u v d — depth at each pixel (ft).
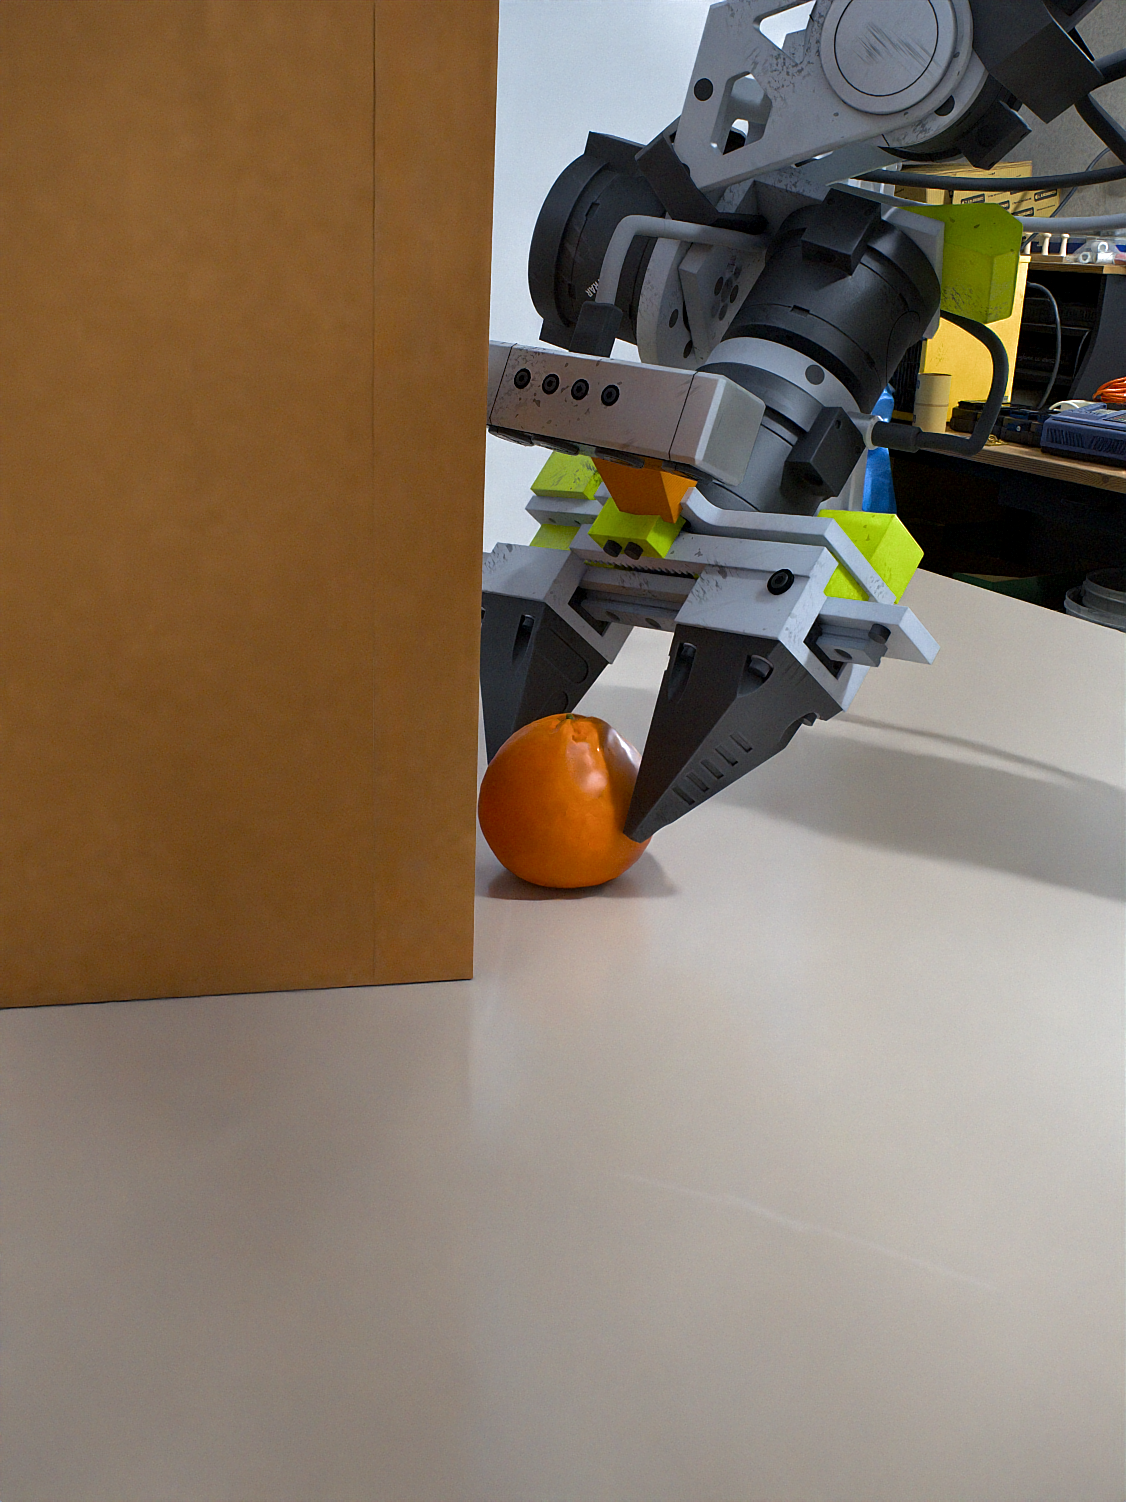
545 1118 1.124
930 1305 0.940
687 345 1.736
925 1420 0.847
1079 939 1.448
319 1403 0.843
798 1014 1.289
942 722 2.089
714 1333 0.909
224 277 1.076
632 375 1.345
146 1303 0.916
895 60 1.415
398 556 1.172
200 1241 0.974
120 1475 0.789
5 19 0.994
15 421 1.080
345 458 1.138
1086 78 1.516
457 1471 0.801
